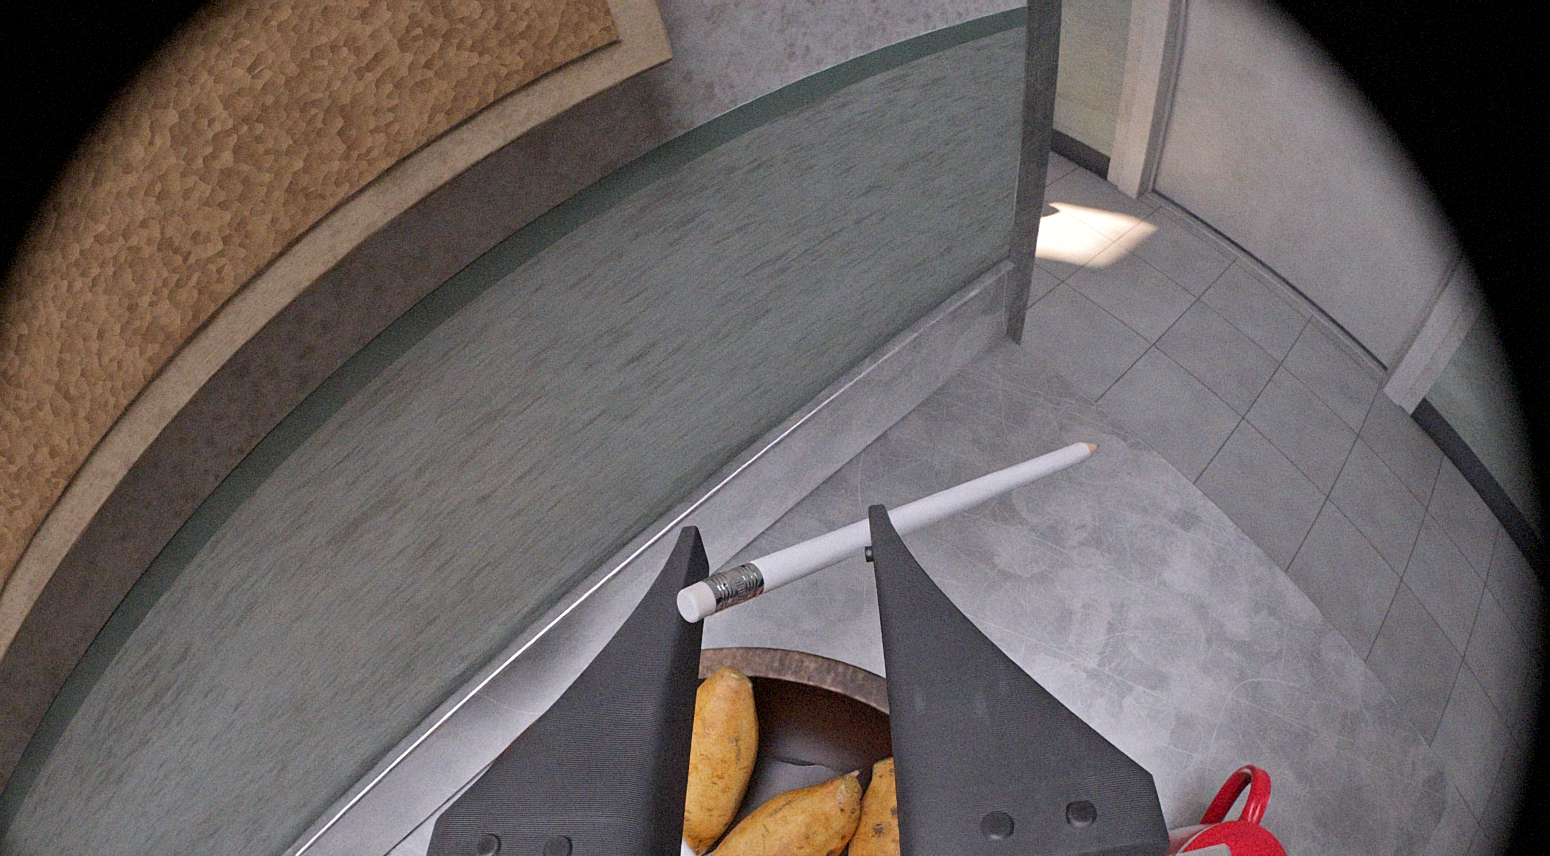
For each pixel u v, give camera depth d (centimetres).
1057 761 10.0
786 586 49.1
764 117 26.8
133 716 24.3
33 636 17.8
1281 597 42.4
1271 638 41.5
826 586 48.6
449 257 22.9
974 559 47.7
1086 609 45.0
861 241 37.4
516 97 17.8
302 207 15.7
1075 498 48.2
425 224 21.2
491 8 14.6
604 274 28.4
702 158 26.7
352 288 21.0
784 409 44.8
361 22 12.4
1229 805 34.3
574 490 37.1
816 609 48.1
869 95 29.0
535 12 15.5
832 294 39.4
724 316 35.2
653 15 18.0
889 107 30.4
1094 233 174.4
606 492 39.0
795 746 42.8
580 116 21.8
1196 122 145.1
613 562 42.6
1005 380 52.9
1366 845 34.1
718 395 39.5
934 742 10.8
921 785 10.3
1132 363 154.7
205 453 20.6
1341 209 122.0
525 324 27.6
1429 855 95.0
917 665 12.0
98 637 20.7
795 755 42.8
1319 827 35.7
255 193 14.2
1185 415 146.9
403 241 21.1
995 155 38.5
